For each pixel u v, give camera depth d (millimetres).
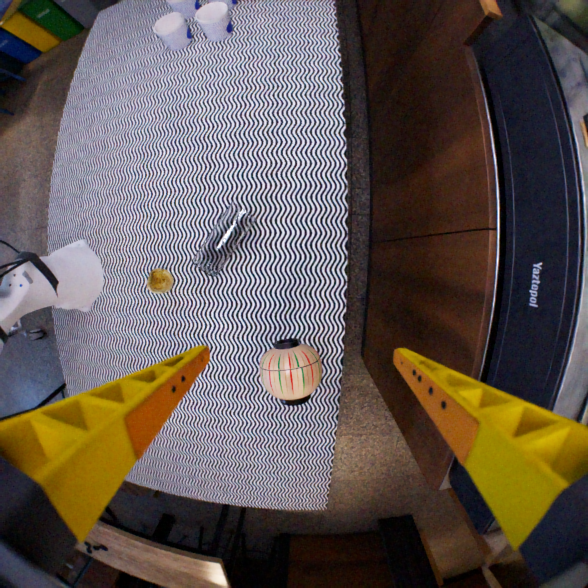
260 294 559
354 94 1149
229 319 569
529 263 297
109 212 548
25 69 1121
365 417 1377
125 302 575
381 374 938
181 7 411
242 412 599
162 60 488
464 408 55
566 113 173
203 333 576
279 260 548
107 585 1384
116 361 599
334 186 523
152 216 546
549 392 232
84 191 543
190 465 633
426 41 440
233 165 525
